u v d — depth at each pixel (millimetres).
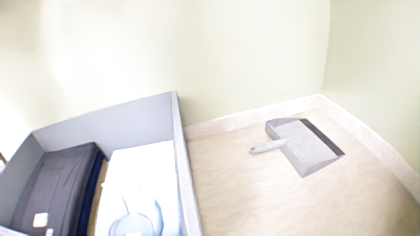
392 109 315
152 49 419
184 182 207
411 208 185
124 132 495
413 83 221
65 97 407
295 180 407
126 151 485
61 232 198
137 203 341
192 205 178
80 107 441
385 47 290
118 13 341
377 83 359
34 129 414
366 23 328
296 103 640
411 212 177
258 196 388
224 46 463
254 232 310
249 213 353
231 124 612
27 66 306
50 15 268
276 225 313
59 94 395
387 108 335
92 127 455
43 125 422
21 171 292
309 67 574
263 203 369
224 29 436
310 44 520
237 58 493
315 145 496
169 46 427
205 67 485
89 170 384
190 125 573
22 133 399
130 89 462
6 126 352
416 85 212
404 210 197
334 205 313
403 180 261
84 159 390
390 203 241
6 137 370
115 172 421
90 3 300
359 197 302
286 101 635
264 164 475
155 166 434
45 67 336
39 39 287
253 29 452
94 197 370
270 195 385
